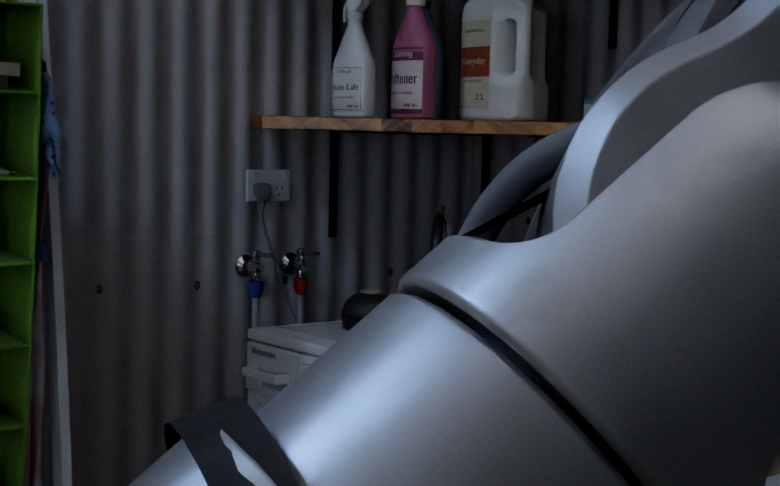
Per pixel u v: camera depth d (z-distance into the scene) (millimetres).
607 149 171
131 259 2816
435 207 3303
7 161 2239
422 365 158
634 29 2948
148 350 2843
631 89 174
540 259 162
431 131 2707
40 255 2208
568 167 173
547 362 154
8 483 2275
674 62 175
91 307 2760
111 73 2746
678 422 153
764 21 176
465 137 3360
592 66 3032
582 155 172
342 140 3127
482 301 161
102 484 2817
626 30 2961
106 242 2774
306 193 3057
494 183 198
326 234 3104
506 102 2731
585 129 174
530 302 158
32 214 2164
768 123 165
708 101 169
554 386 154
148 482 159
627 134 171
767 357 156
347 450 154
